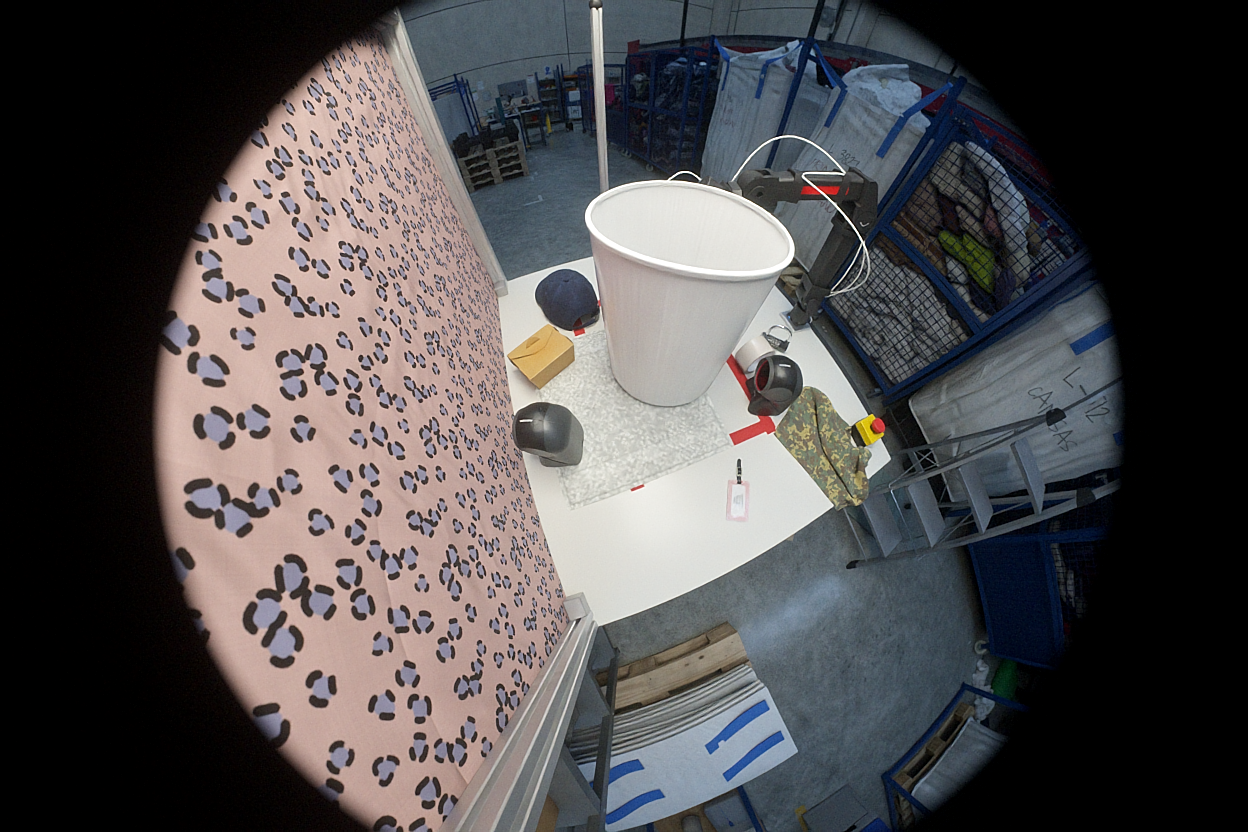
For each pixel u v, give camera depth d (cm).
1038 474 39.5
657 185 31.6
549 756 10.8
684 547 46.5
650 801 43.7
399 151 18.5
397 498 15.2
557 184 275.6
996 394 70.9
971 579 102.6
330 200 9.5
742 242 36.2
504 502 35.2
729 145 168.3
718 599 111.4
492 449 37.7
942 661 81.4
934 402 114.4
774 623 105.7
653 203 34.7
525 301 68.5
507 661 18.3
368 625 8.3
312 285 9.3
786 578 114.7
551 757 10.8
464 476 26.9
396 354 19.3
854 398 60.5
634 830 51.7
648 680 84.8
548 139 425.4
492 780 7.1
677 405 55.1
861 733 71.0
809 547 120.6
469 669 13.6
